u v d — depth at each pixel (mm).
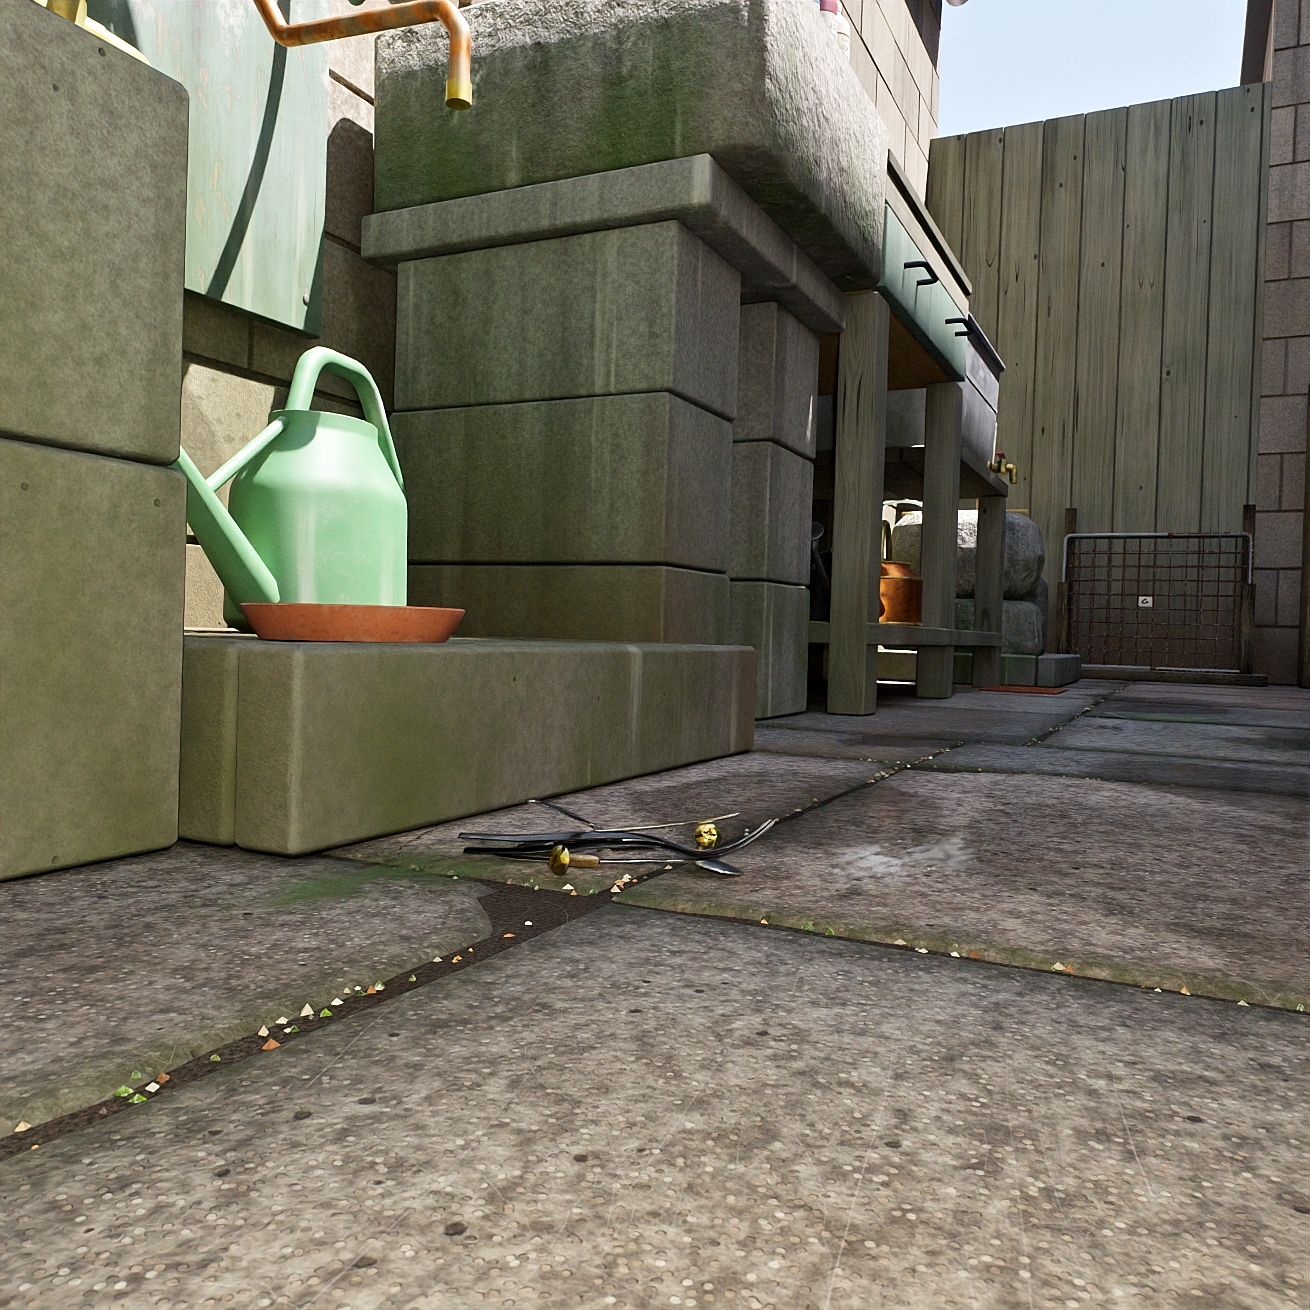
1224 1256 209
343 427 984
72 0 639
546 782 722
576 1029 316
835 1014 337
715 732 980
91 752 489
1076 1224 219
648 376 1187
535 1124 255
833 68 1319
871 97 3514
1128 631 3941
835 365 2046
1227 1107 278
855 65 3343
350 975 359
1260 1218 224
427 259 1322
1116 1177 239
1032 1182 236
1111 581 3901
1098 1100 279
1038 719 1660
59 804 476
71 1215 210
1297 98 3711
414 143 1319
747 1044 309
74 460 477
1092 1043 319
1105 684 3280
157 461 525
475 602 1283
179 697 531
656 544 1177
